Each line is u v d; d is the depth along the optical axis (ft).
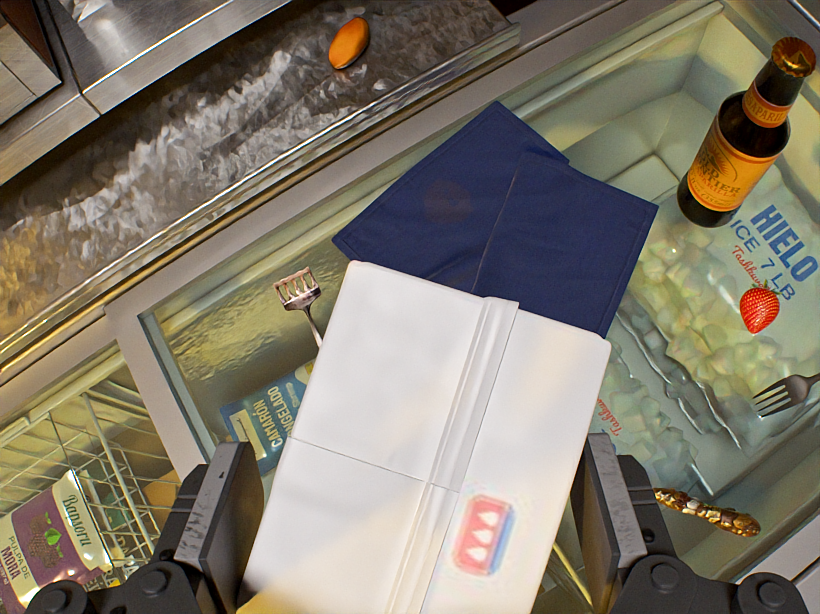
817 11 2.106
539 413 0.445
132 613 0.337
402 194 2.077
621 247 1.946
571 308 1.908
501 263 1.947
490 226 2.012
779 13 2.139
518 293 1.939
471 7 2.072
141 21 1.900
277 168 1.955
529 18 2.205
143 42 1.869
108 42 1.891
